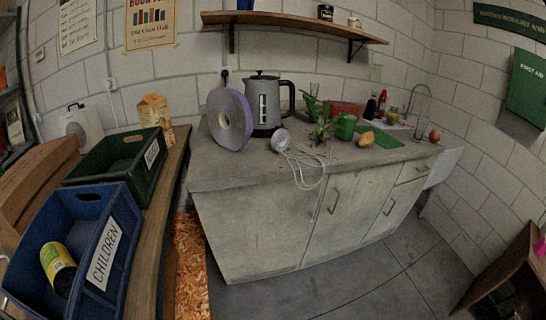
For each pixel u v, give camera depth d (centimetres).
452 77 89.6
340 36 83.9
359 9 76.2
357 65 97.8
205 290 73.0
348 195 66.8
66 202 25.4
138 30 57.6
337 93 105.8
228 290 92.0
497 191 61.9
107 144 49.4
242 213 56.3
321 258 95.9
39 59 34.3
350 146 62.6
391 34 88.3
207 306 65.9
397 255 107.8
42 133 57.6
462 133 92.6
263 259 77.3
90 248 15.4
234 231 60.4
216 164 49.5
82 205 27.3
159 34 62.7
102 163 45.7
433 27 87.2
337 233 82.6
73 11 33.2
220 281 96.7
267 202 56.4
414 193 90.3
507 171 53.1
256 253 72.6
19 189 14.3
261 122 63.1
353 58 94.6
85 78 58.4
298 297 89.4
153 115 54.5
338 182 60.6
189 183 42.3
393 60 100.2
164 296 56.8
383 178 68.5
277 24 72.0
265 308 83.4
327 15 65.5
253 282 97.9
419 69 109.1
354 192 67.0
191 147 100.7
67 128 50.1
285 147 57.7
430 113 121.8
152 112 53.7
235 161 51.1
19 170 18.3
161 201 40.9
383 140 69.4
